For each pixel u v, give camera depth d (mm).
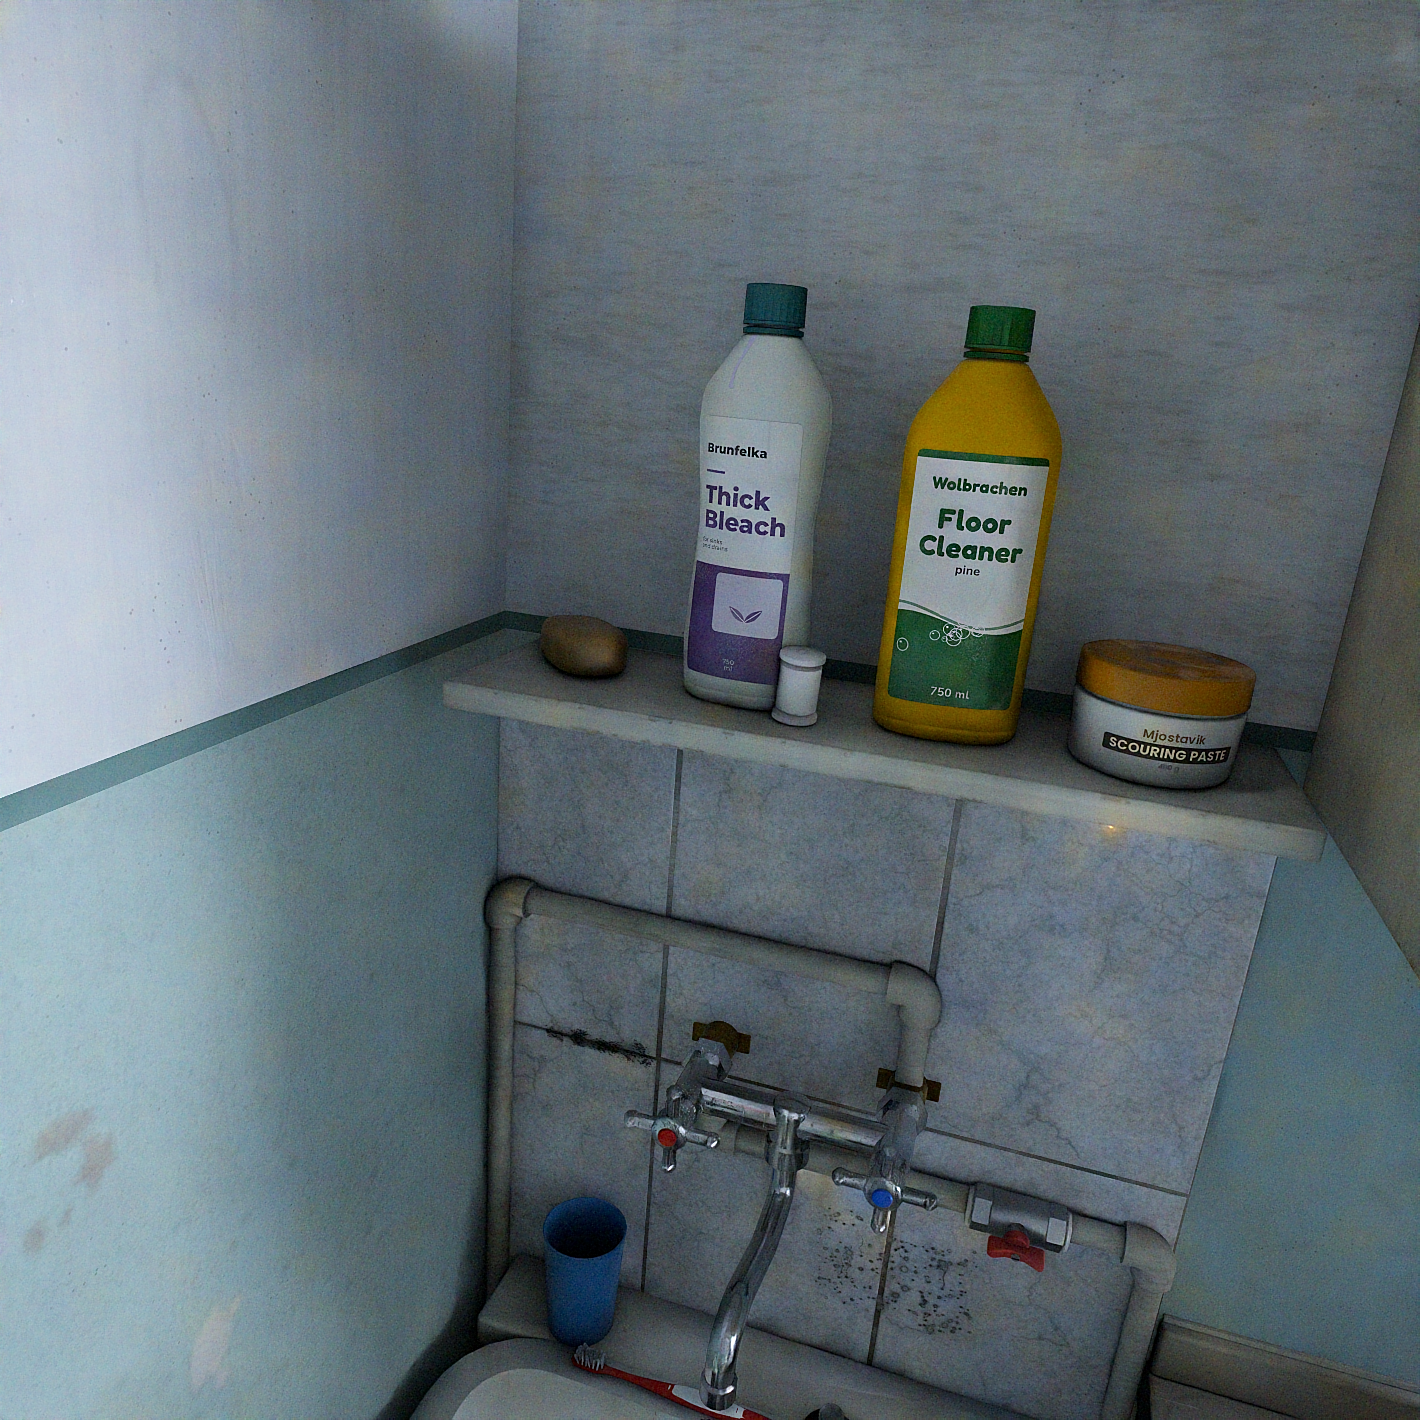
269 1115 637
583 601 802
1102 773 606
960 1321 858
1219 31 591
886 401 698
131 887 505
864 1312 884
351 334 596
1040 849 736
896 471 708
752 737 627
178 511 497
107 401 450
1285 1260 769
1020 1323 841
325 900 657
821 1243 879
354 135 571
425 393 674
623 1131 911
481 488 760
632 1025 879
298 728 606
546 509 792
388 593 671
